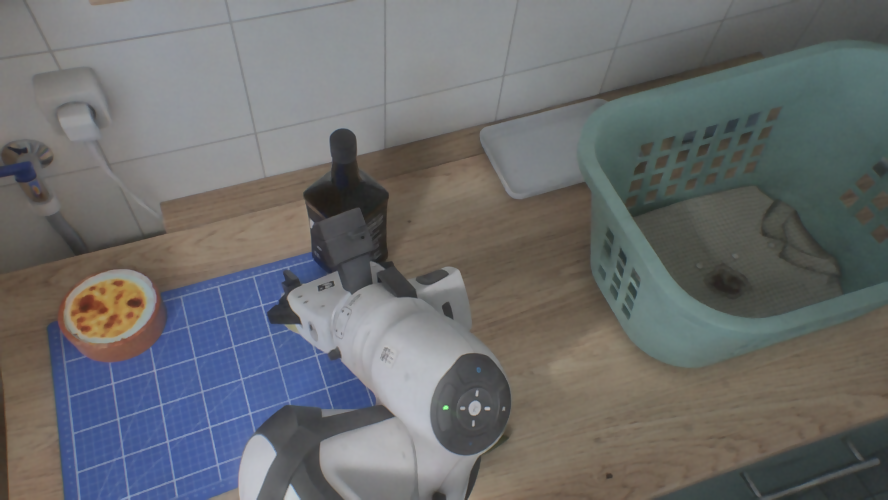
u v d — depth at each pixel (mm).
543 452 972
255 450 551
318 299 721
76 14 870
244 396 990
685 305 825
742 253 1124
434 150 1243
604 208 907
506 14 1100
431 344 552
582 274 1124
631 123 1013
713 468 975
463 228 1159
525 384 1022
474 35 1110
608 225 970
